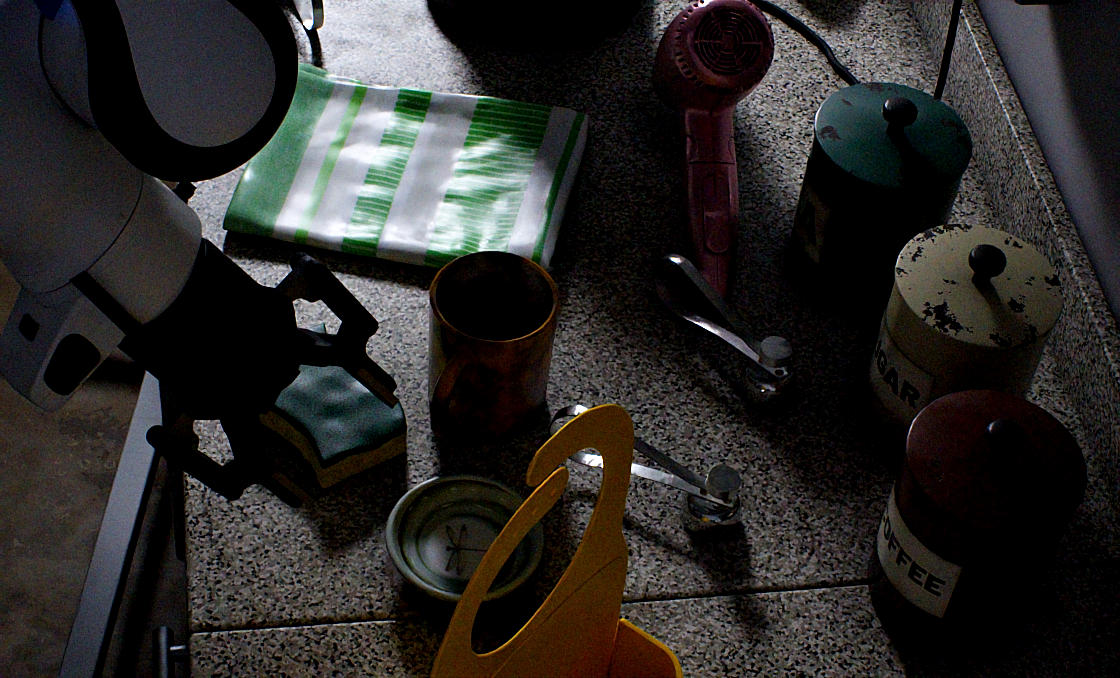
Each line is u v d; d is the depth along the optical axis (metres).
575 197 1.482
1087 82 1.379
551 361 1.373
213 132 0.925
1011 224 1.479
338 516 1.271
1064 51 1.414
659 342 1.393
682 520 1.289
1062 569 1.292
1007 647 1.246
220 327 1.065
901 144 1.352
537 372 1.290
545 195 1.446
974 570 1.172
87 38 0.908
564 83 1.566
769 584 1.264
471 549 1.251
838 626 1.247
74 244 1.002
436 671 0.948
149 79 0.907
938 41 1.609
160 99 0.910
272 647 1.202
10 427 2.439
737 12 1.421
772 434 1.346
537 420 1.337
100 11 0.895
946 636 1.223
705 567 1.268
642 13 1.632
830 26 1.642
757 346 1.356
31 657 2.225
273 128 0.958
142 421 2.196
